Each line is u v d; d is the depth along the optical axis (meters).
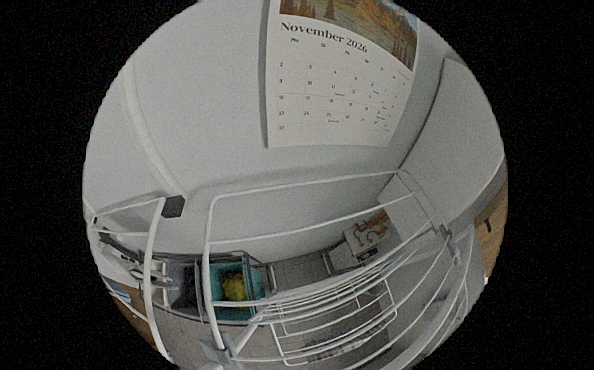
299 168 0.264
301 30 0.063
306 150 0.231
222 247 0.540
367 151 0.271
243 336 0.117
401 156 0.324
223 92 0.114
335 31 0.063
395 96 0.148
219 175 0.219
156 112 0.082
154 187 0.171
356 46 0.080
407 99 0.151
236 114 0.146
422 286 0.417
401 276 0.659
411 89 0.137
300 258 1.249
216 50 0.063
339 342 0.061
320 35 0.070
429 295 0.314
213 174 0.212
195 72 0.075
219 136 0.162
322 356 0.161
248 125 0.165
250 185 0.264
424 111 0.183
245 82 0.114
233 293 0.575
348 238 0.797
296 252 1.028
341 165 0.289
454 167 0.147
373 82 0.129
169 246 0.427
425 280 0.412
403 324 0.391
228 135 0.166
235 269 0.761
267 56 0.088
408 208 0.339
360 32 0.057
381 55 0.085
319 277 1.112
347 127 0.196
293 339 0.622
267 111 0.148
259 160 0.221
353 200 0.470
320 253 1.296
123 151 0.071
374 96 0.150
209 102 0.117
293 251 0.955
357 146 0.252
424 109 0.178
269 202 0.332
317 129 0.189
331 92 0.142
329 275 1.053
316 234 0.703
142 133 0.077
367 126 0.201
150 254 0.087
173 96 0.083
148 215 0.219
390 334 0.454
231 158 0.200
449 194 0.173
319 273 1.142
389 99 0.154
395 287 0.690
